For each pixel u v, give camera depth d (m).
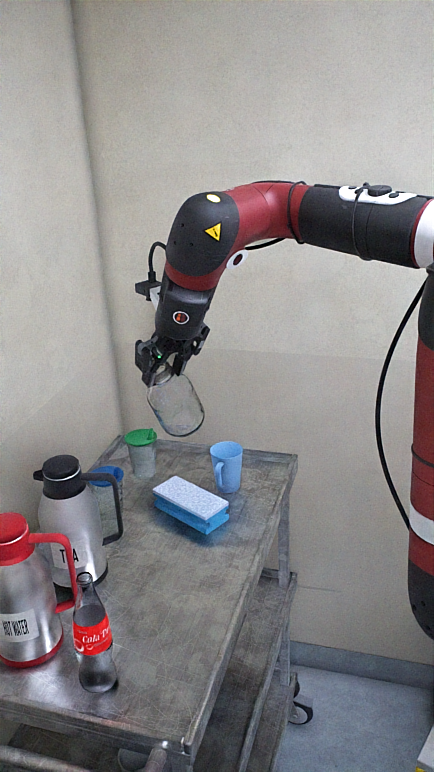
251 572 1.279
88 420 1.770
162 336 1.074
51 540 1.078
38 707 1.034
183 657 1.134
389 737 1.956
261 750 1.767
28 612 1.086
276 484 1.575
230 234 0.939
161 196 1.658
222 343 1.783
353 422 1.777
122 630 1.194
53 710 1.028
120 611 1.236
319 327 1.691
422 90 1.408
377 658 2.095
